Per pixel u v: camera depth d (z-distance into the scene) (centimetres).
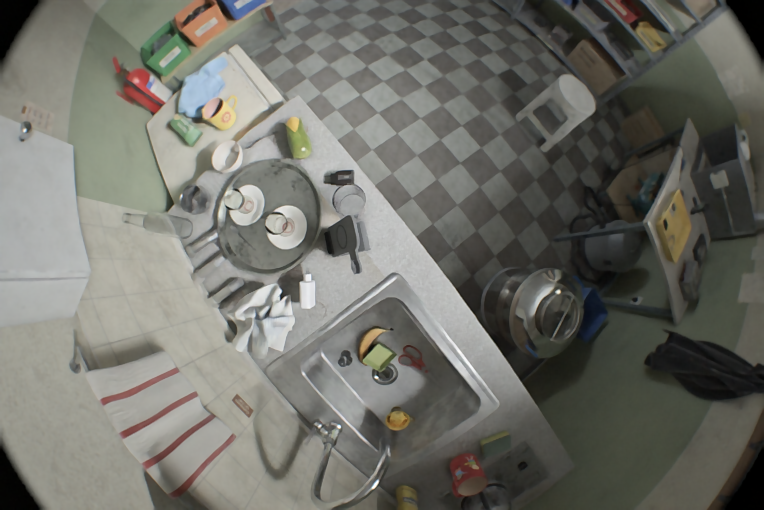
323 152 70.4
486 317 150.1
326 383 74.9
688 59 56.5
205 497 24.7
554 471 66.4
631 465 44.8
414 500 60.5
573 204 160.7
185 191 65.0
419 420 81.8
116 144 55.9
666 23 44.6
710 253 71.0
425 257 69.4
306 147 65.5
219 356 58.4
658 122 132.4
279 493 39.1
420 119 162.5
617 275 146.4
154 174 75.6
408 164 161.4
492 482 65.1
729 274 49.2
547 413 109.9
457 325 68.8
